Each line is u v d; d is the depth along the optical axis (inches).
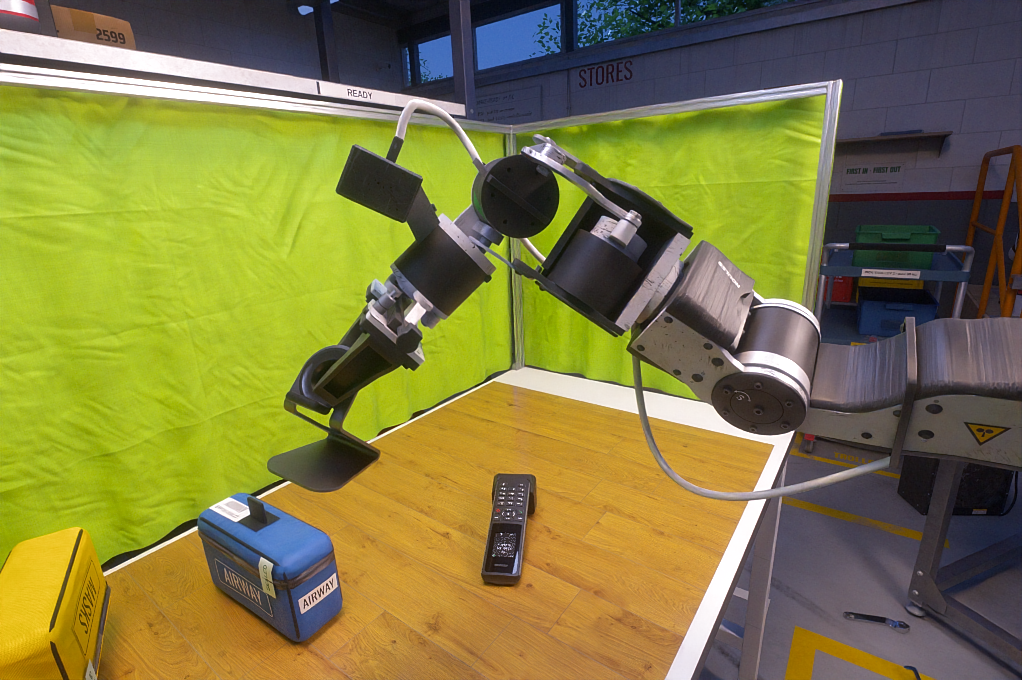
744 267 42.17
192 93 27.67
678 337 12.79
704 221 42.76
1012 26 126.78
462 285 13.81
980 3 128.99
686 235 12.96
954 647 55.35
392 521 31.22
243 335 33.08
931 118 140.50
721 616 24.29
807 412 12.69
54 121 23.98
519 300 55.49
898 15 138.79
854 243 82.07
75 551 20.89
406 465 37.73
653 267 13.30
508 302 56.26
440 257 13.40
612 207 12.74
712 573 25.80
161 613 24.76
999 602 60.85
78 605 19.38
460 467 37.11
